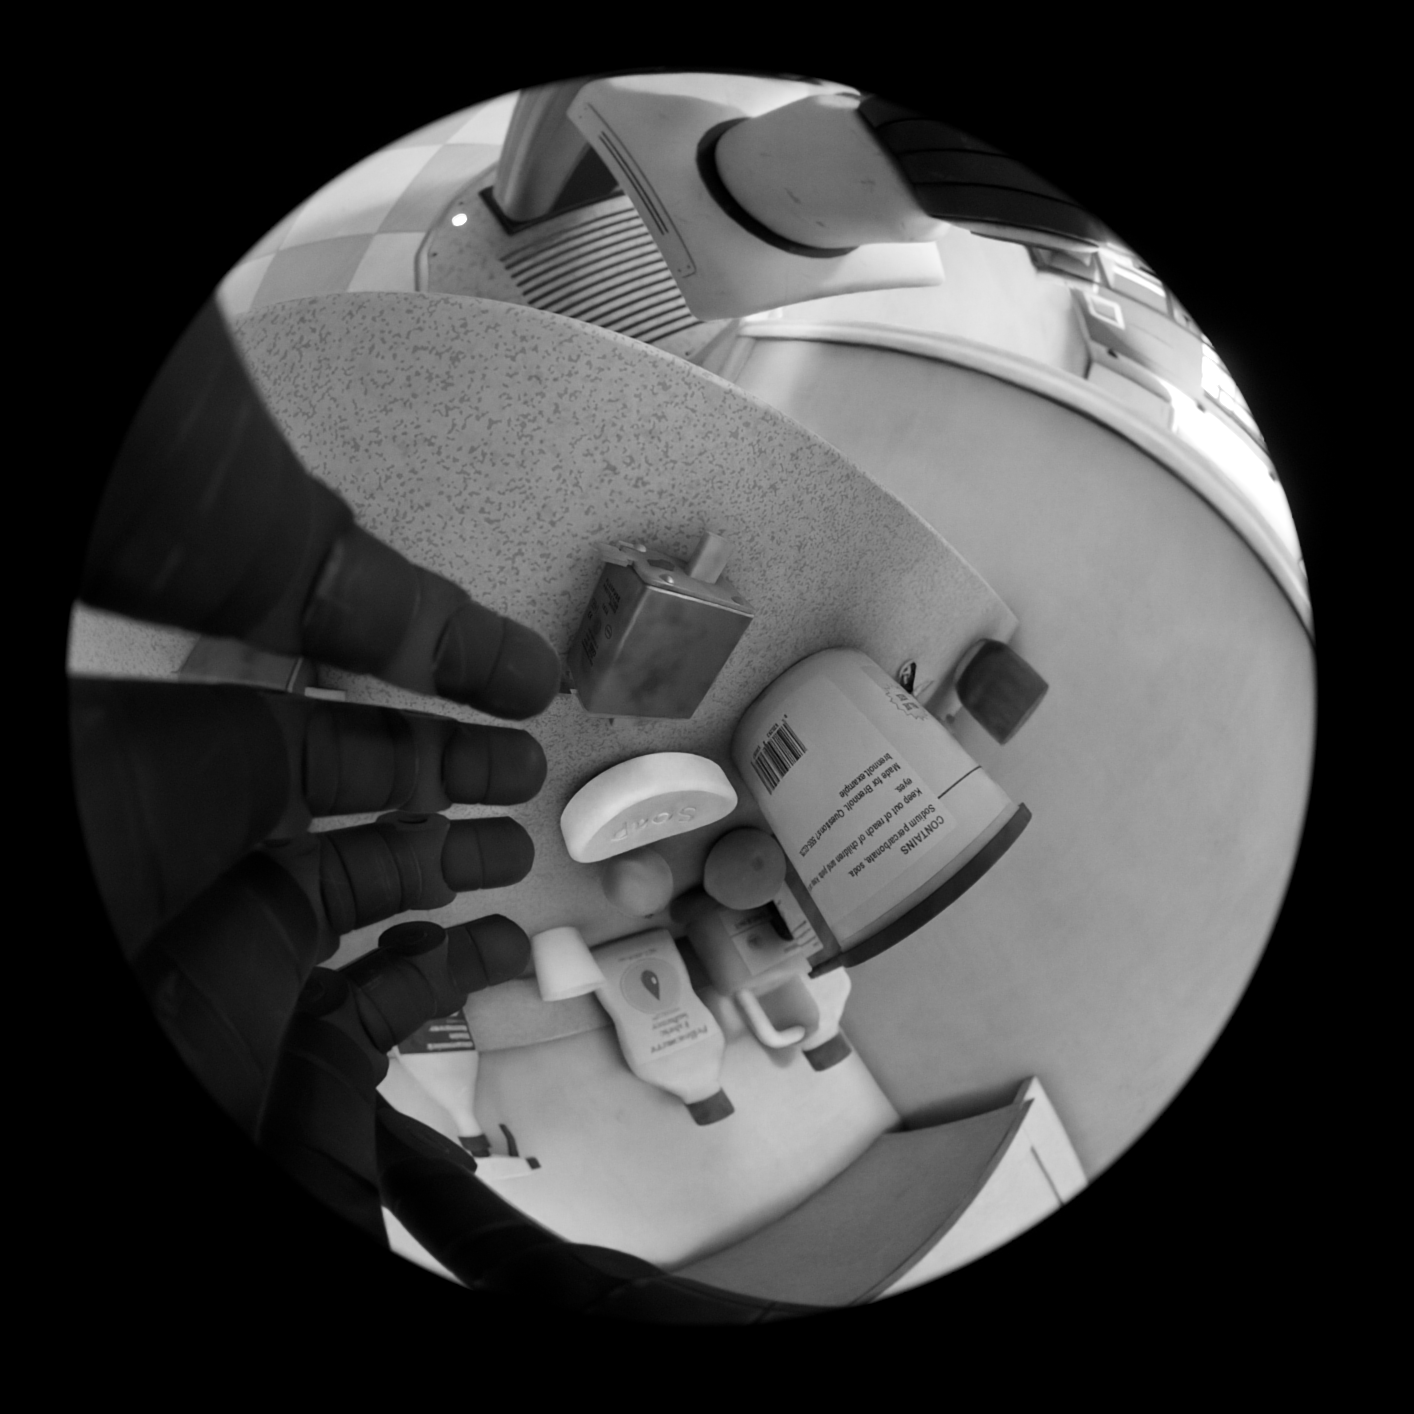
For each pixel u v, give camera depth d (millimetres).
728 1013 513
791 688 207
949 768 158
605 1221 165
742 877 290
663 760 206
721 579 147
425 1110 219
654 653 127
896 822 152
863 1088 429
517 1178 190
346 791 51
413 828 78
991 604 295
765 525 148
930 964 432
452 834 87
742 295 191
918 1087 373
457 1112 200
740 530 145
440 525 96
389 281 321
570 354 79
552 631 139
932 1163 184
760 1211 211
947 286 711
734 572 157
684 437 111
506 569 116
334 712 52
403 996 56
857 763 173
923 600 235
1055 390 253
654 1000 389
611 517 120
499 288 354
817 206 101
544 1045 378
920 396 444
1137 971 166
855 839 161
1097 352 933
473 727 84
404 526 90
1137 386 788
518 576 119
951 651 312
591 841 186
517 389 80
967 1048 337
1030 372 275
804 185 85
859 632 224
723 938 470
